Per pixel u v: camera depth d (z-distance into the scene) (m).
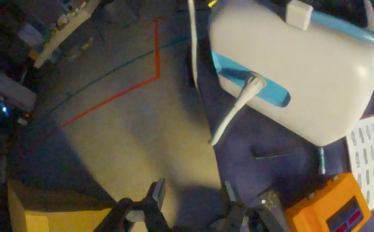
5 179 3.072
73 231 0.592
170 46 1.561
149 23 1.923
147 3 2.299
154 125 1.260
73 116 1.745
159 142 1.191
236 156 0.289
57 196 0.850
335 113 0.135
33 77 4.461
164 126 1.227
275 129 0.282
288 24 0.110
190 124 1.164
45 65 3.862
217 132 0.226
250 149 0.285
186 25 1.630
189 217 0.920
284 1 0.170
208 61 0.391
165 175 1.081
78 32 3.352
